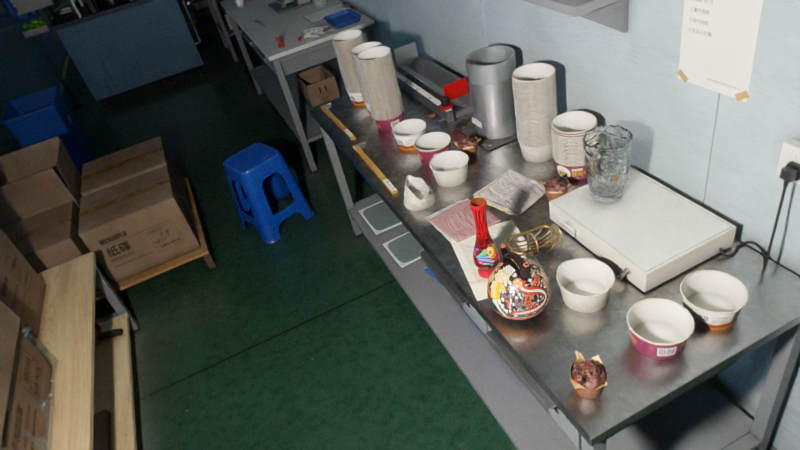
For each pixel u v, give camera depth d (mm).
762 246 1496
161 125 5136
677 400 1857
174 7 5597
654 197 1639
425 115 2487
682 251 1451
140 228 3037
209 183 4089
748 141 1402
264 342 2722
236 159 3273
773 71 1265
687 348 1306
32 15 10704
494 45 2347
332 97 4153
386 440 2179
